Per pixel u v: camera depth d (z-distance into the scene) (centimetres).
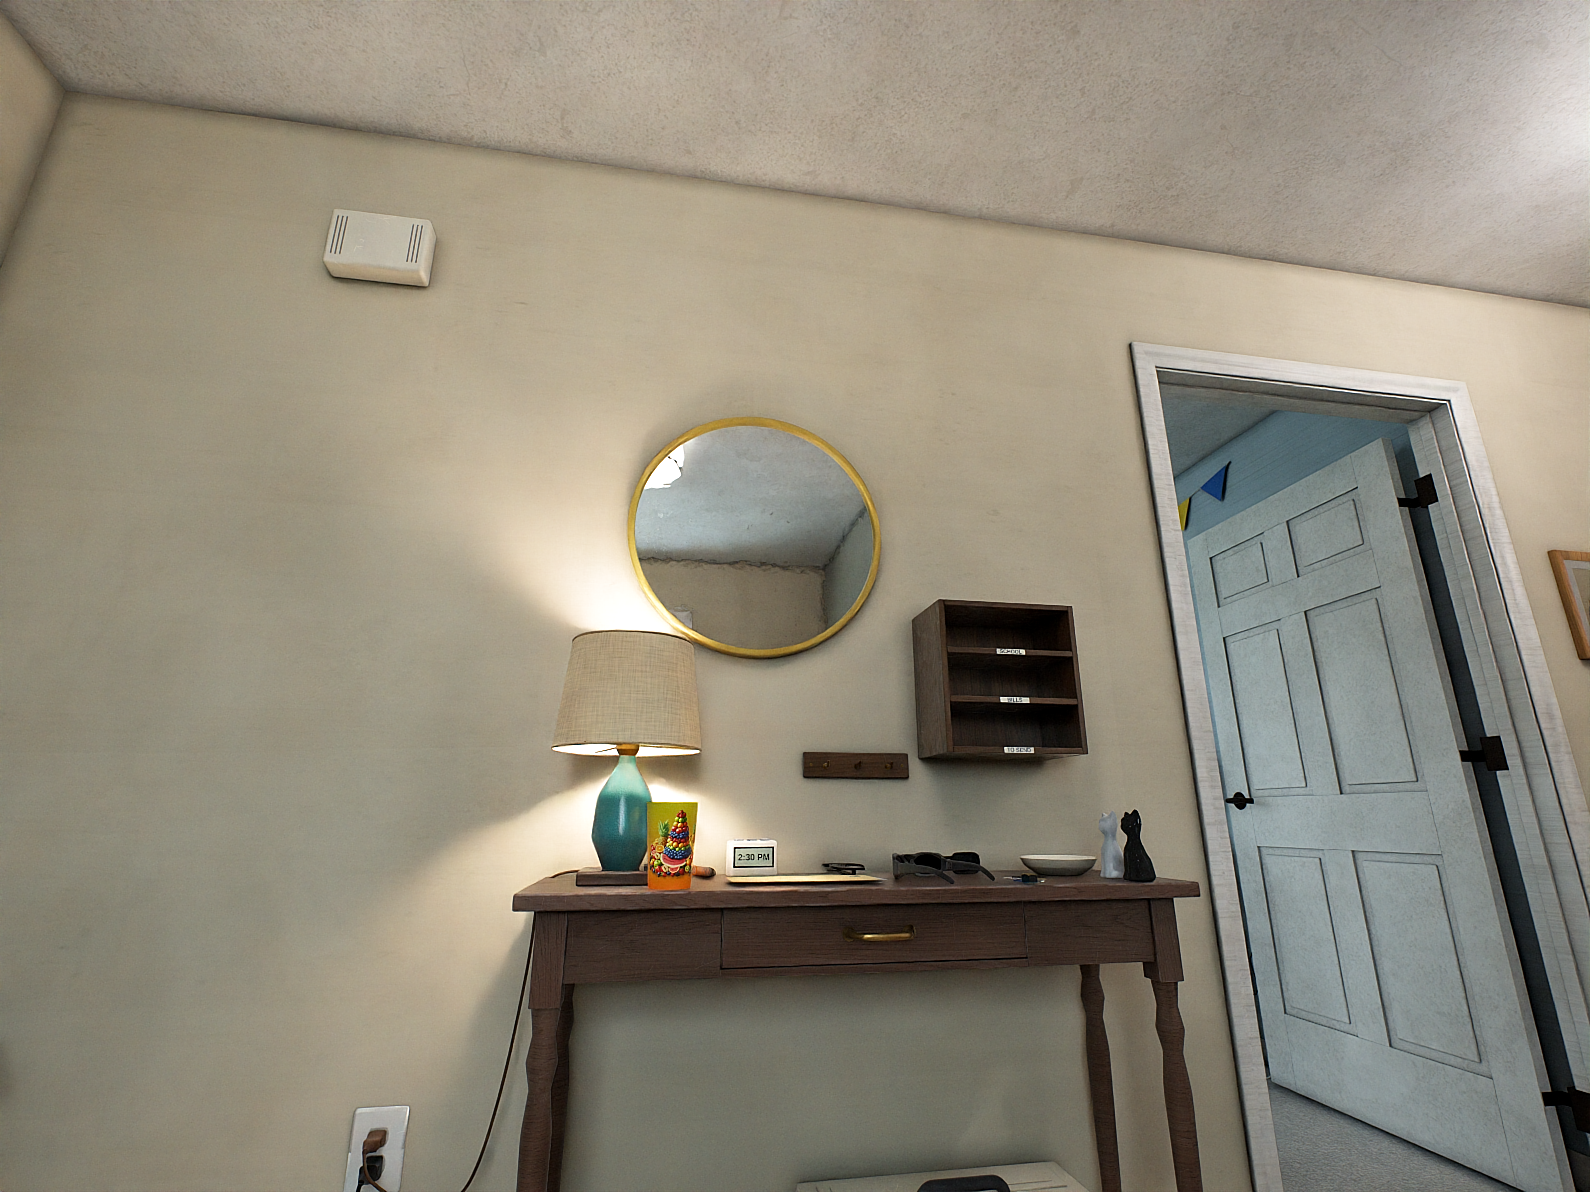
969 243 196.1
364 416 154.7
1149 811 161.0
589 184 180.3
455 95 164.9
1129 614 173.6
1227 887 158.2
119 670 133.8
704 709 150.3
